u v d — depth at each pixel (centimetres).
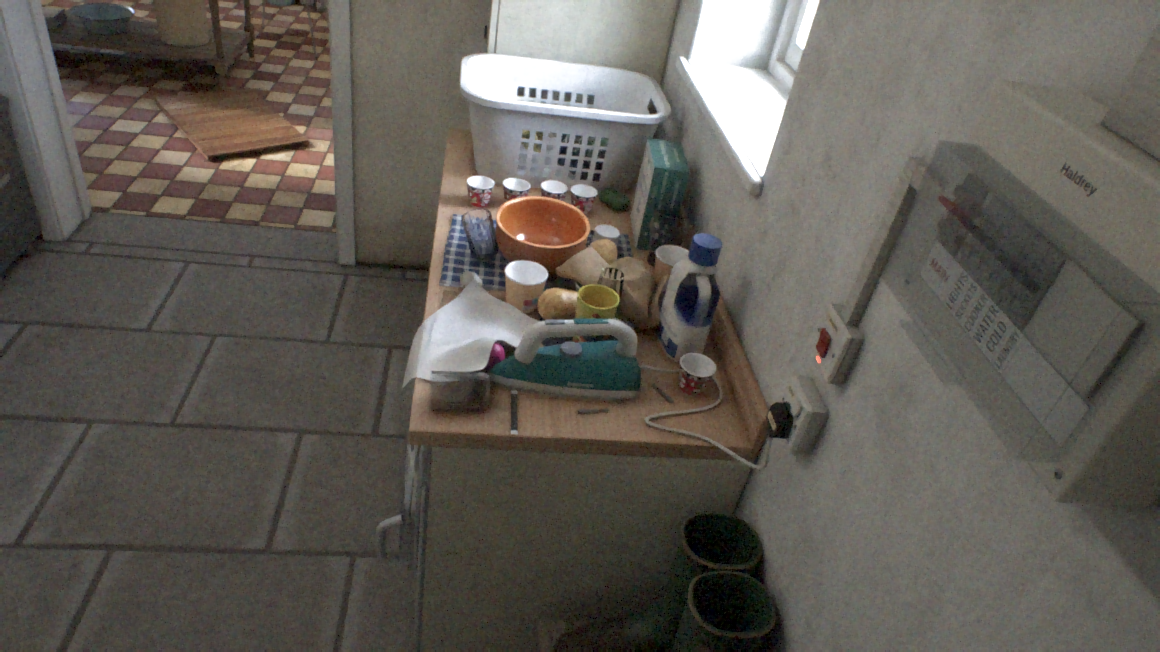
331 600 198.2
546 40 218.7
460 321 152.6
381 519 221.0
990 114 70.2
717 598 130.7
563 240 177.2
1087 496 59.1
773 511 130.1
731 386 148.3
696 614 120.0
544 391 138.5
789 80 190.5
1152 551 60.4
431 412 131.3
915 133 96.7
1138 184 54.2
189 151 383.1
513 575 153.0
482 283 164.8
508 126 192.1
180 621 187.8
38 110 280.9
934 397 89.1
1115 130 60.7
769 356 136.4
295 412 250.0
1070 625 67.7
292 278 309.4
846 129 114.5
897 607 93.2
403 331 292.4
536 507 141.3
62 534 202.0
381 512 223.0
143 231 320.6
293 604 195.8
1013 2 80.7
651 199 179.8
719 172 170.7
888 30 104.8
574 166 211.7
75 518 206.4
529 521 143.5
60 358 253.9
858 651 101.0
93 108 405.7
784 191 135.1
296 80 478.7
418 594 158.8
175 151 380.8
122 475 219.9
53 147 292.9
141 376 252.7
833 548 109.4
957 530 83.4
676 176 176.3
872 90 107.9
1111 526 64.3
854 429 106.1
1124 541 63.0
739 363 145.0
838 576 107.5
